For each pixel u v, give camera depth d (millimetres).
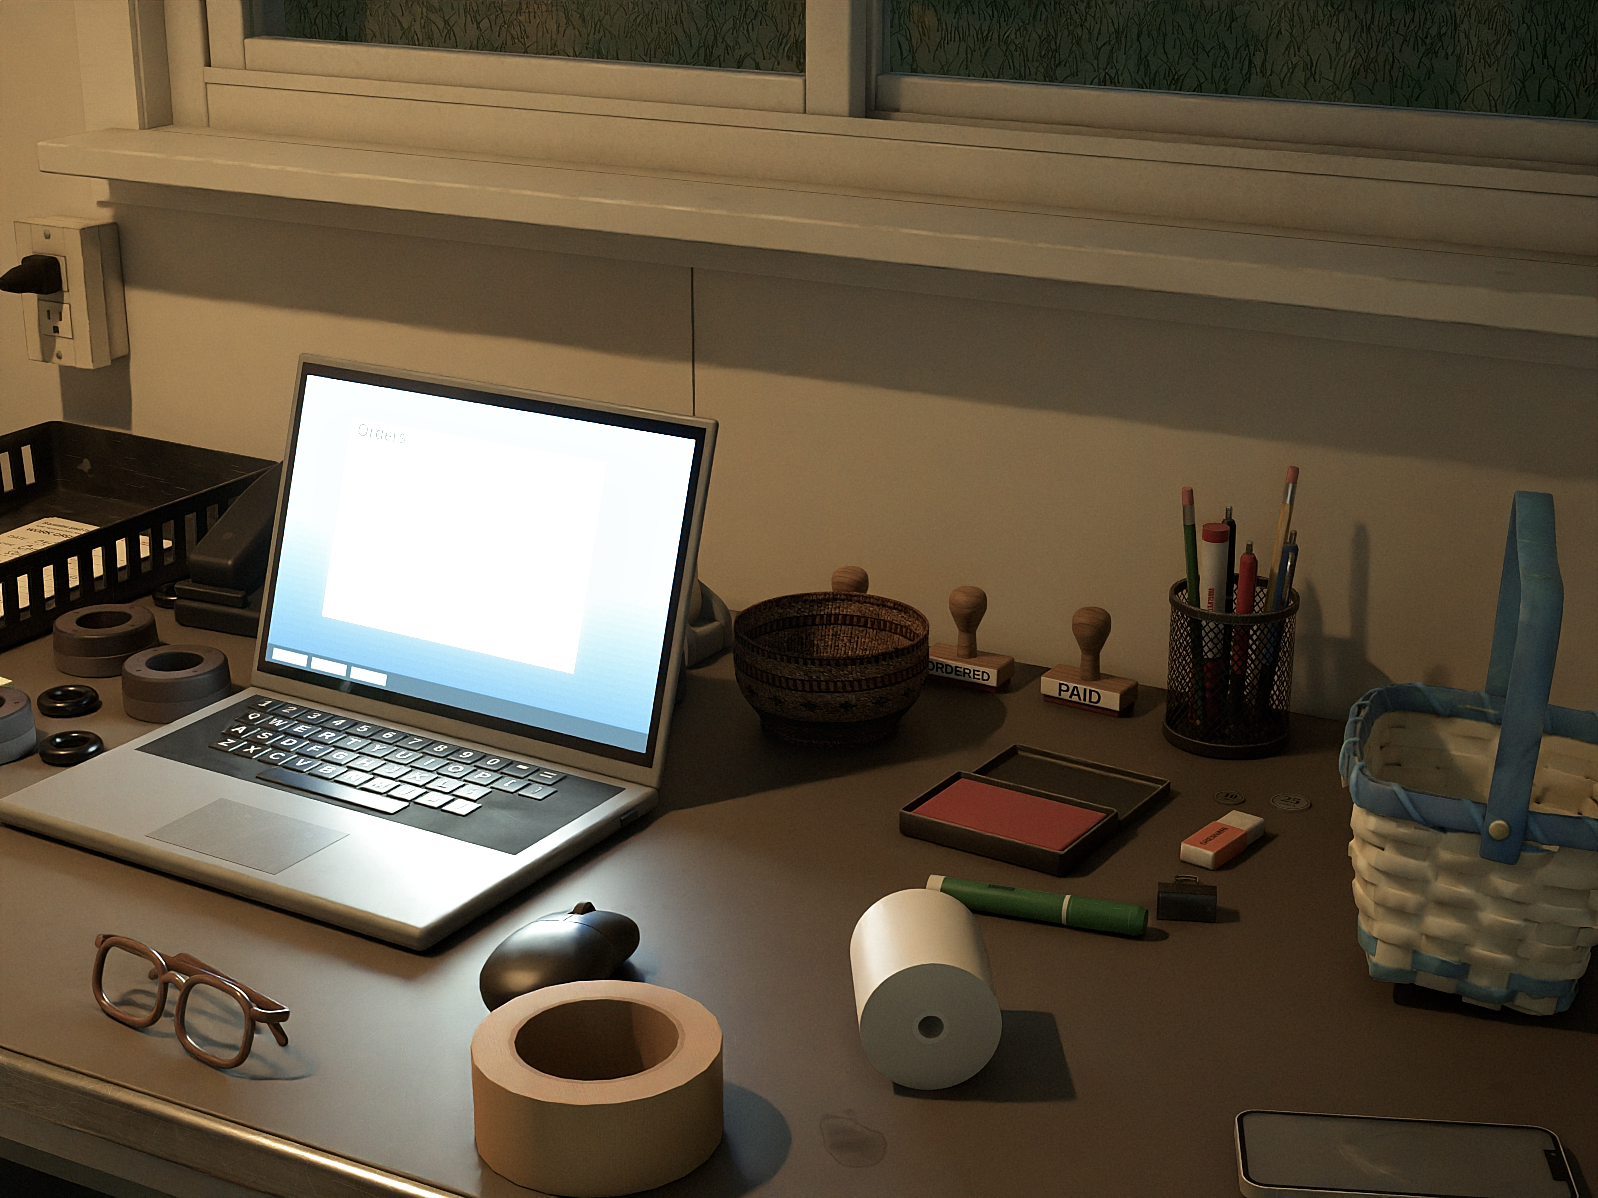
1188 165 1632
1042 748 1605
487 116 1883
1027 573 1742
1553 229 1532
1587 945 1241
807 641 1695
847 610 1689
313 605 1641
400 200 1795
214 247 2010
